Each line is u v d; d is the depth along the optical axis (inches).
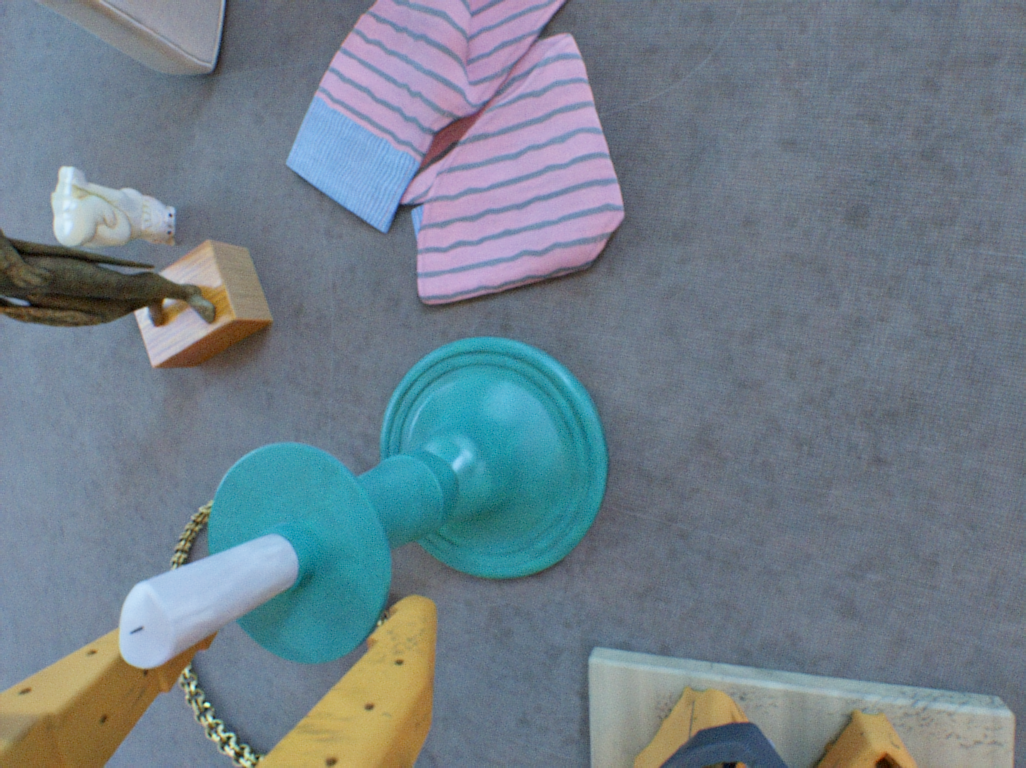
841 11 7.12
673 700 7.81
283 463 4.59
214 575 3.69
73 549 12.79
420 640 3.78
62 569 12.97
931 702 6.77
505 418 8.13
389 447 9.34
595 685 8.18
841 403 7.33
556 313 8.60
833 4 7.15
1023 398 6.65
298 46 10.03
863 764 6.40
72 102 12.18
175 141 11.14
